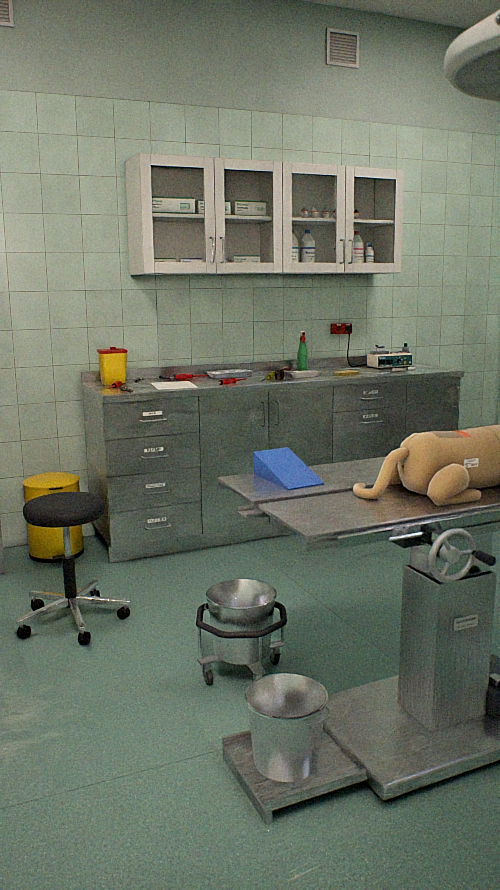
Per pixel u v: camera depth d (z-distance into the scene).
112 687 2.610
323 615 3.167
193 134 3.996
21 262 3.767
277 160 4.223
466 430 1.989
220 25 3.943
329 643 2.918
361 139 4.414
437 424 4.411
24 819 1.951
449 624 2.144
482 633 2.208
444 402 4.399
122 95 3.811
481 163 4.803
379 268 4.295
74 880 1.744
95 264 3.923
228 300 4.273
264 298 4.363
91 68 3.722
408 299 4.780
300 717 1.952
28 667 2.750
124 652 2.862
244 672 2.705
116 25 3.728
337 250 4.160
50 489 3.692
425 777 2.021
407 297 4.773
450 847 1.837
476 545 2.144
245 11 3.982
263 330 4.402
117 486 3.665
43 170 3.721
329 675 2.677
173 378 4.080
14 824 1.932
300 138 4.254
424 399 4.334
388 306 4.728
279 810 1.982
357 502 1.888
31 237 3.763
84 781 2.106
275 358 4.471
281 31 4.087
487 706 2.288
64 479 3.794
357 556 3.849
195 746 2.268
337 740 2.190
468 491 1.875
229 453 3.882
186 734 2.330
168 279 4.102
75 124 3.738
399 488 2.012
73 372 3.990
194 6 3.867
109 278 3.968
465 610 2.159
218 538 4.024
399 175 4.227
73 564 3.062
